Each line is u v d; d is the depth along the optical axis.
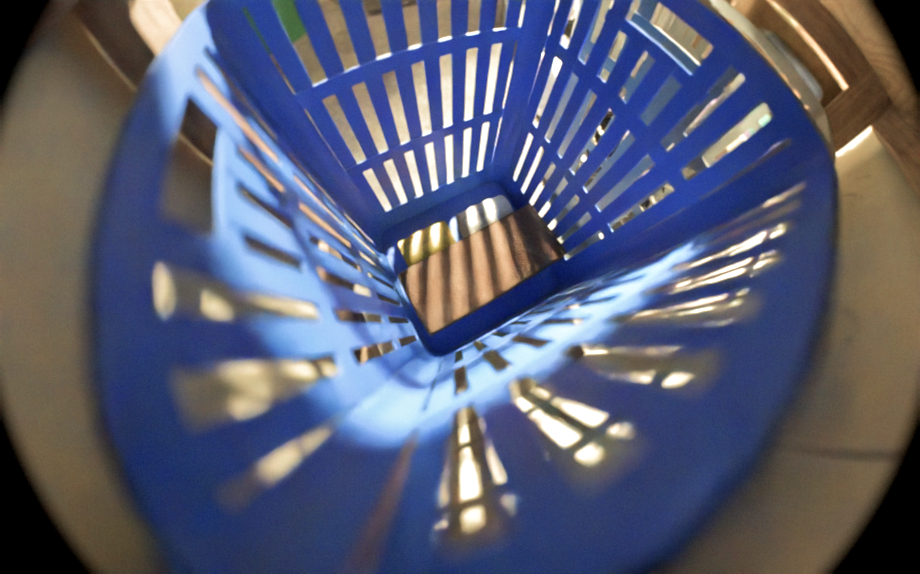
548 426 0.343
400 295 0.567
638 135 0.276
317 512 0.066
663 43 0.208
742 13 0.528
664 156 0.255
